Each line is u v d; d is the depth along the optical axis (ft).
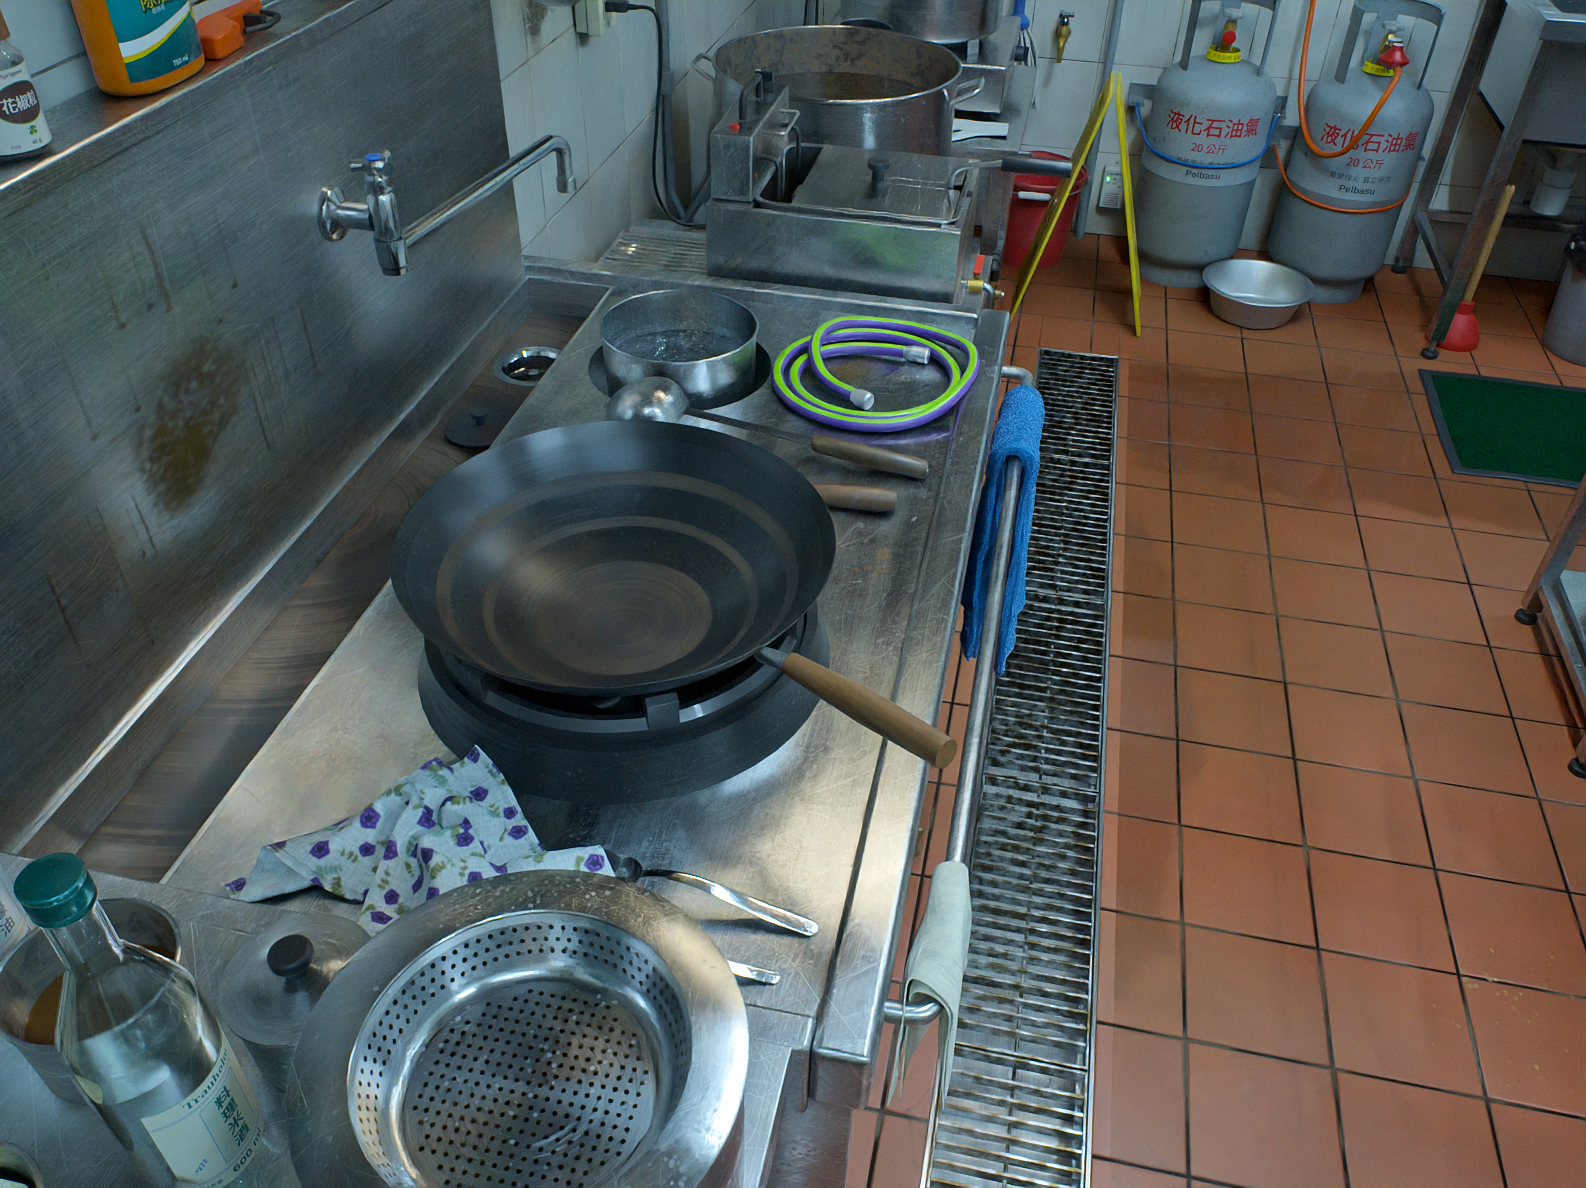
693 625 3.943
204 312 3.805
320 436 4.544
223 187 3.805
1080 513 9.002
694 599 4.033
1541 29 9.169
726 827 3.476
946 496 4.631
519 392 5.623
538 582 4.032
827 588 4.302
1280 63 11.501
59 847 3.510
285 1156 2.603
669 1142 2.109
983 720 3.960
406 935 2.414
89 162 3.090
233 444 4.045
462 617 3.733
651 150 8.132
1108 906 6.343
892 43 8.305
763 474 4.121
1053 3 11.587
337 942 2.726
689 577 4.098
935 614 4.105
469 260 5.511
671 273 6.039
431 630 3.500
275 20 3.769
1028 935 6.248
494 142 5.578
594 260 7.405
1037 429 5.303
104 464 3.484
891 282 5.944
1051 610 8.191
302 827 3.443
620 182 7.644
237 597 4.193
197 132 3.653
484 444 5.231
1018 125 9.321
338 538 4.737
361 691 3.861
